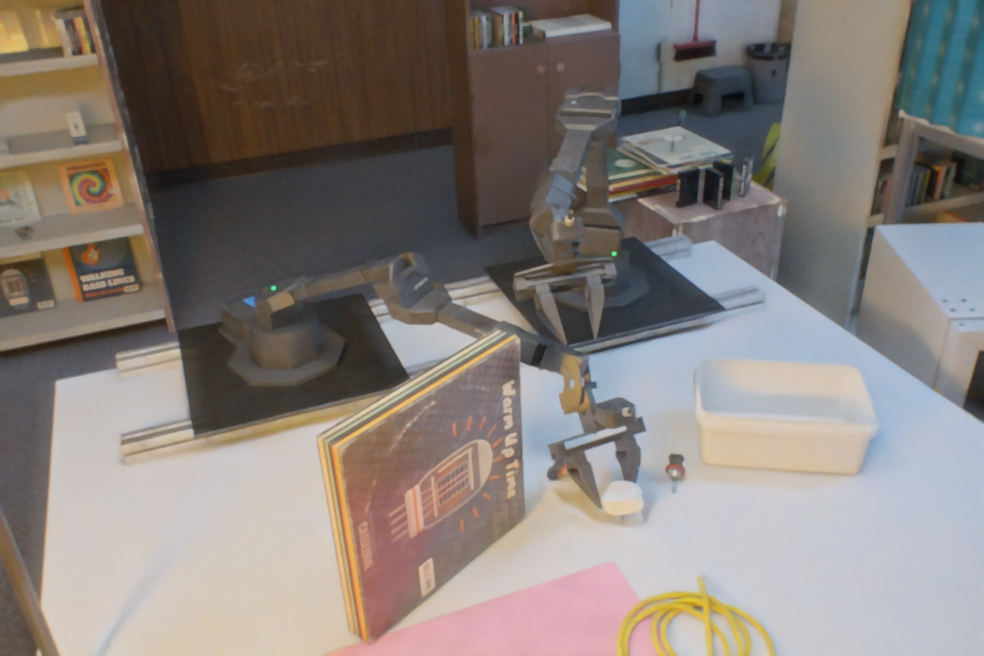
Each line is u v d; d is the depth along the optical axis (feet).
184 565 4.304
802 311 6.144
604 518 4.467
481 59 11.904
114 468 4.959
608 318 5.859
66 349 10.946
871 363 5.567
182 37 14.397
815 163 9.599
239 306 5.817
